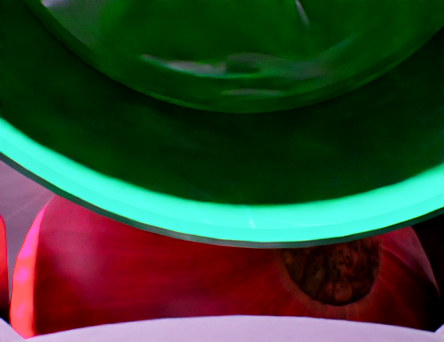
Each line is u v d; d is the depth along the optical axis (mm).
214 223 101
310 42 145
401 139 119
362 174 113
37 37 135
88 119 120
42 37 137
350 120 134
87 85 133
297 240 100
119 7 143
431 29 145
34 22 139
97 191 99
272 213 105
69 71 134
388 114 130
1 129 99
